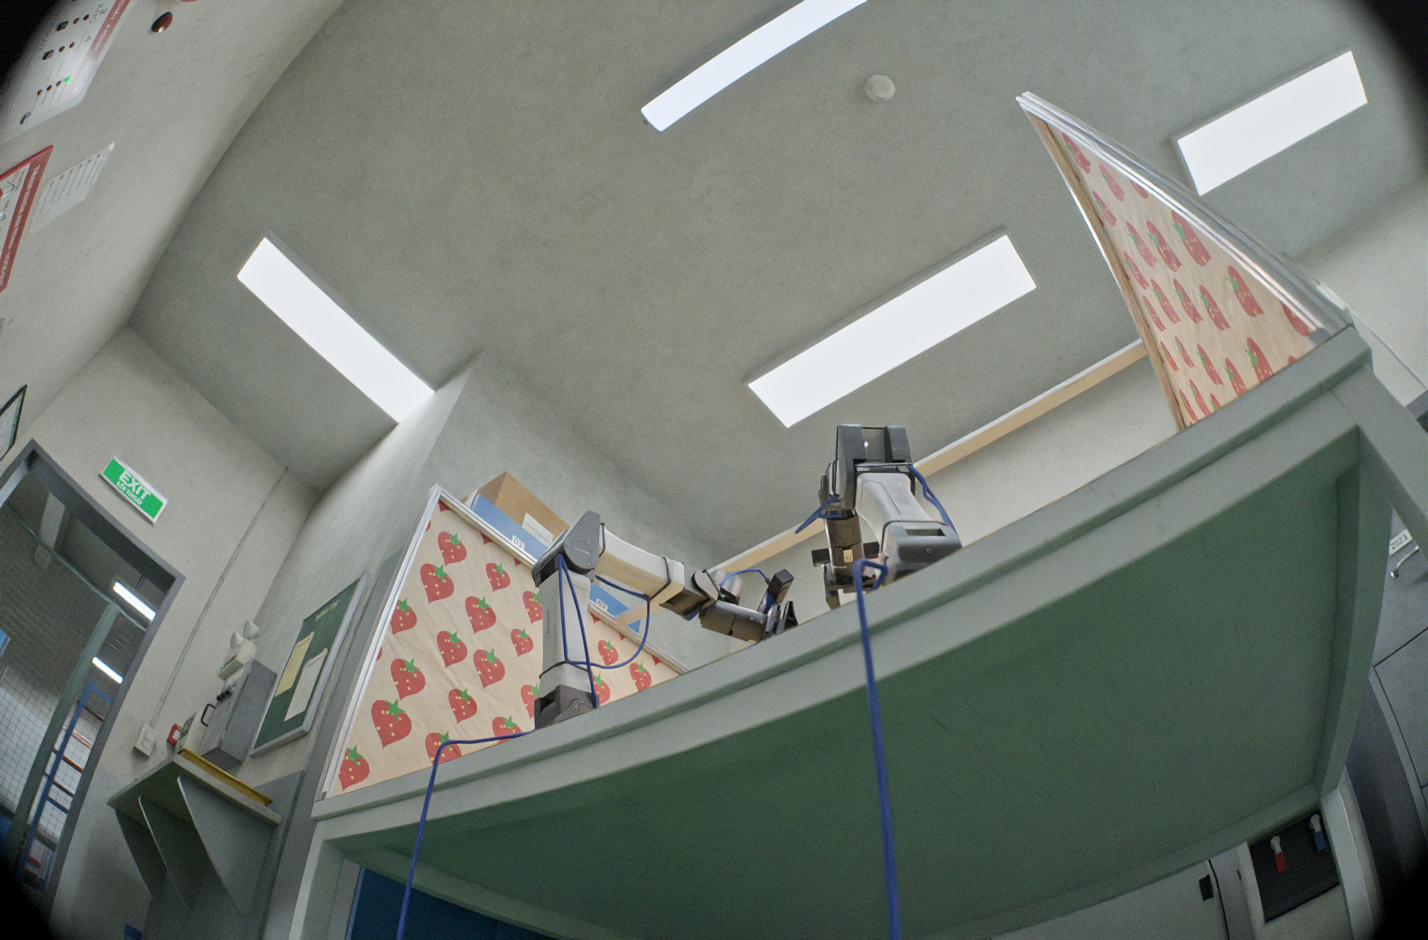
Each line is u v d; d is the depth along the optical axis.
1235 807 0.915
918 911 1.118
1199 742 0.715
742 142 2.353
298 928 0.766
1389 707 0.893
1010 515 2.754
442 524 1.533
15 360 1.555
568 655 0.982
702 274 2.694
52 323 1.725
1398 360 1.727
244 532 2.990
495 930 1.166
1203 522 0.411
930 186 2.424
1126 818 0.866
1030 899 1.131
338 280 2.691
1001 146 2.296
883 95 2.170
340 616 1.879
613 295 2.757
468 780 0.756
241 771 1.736
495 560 1.614
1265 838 1.167
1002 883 1.029
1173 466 0.443
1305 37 1.727
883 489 0.879
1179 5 1.803
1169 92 2.051
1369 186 2.087
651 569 1.216
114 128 1.214
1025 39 2.015
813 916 1.109
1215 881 1.354
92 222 1.522
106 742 1.908
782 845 0.850
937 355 2.887
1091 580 0.448
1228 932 1.161
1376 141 1.930
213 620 2.637
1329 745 0.724
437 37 2.064
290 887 1.143
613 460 3.285
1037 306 2.712
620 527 3.082
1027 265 2.556
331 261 2.633
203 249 2.548
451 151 2.360
